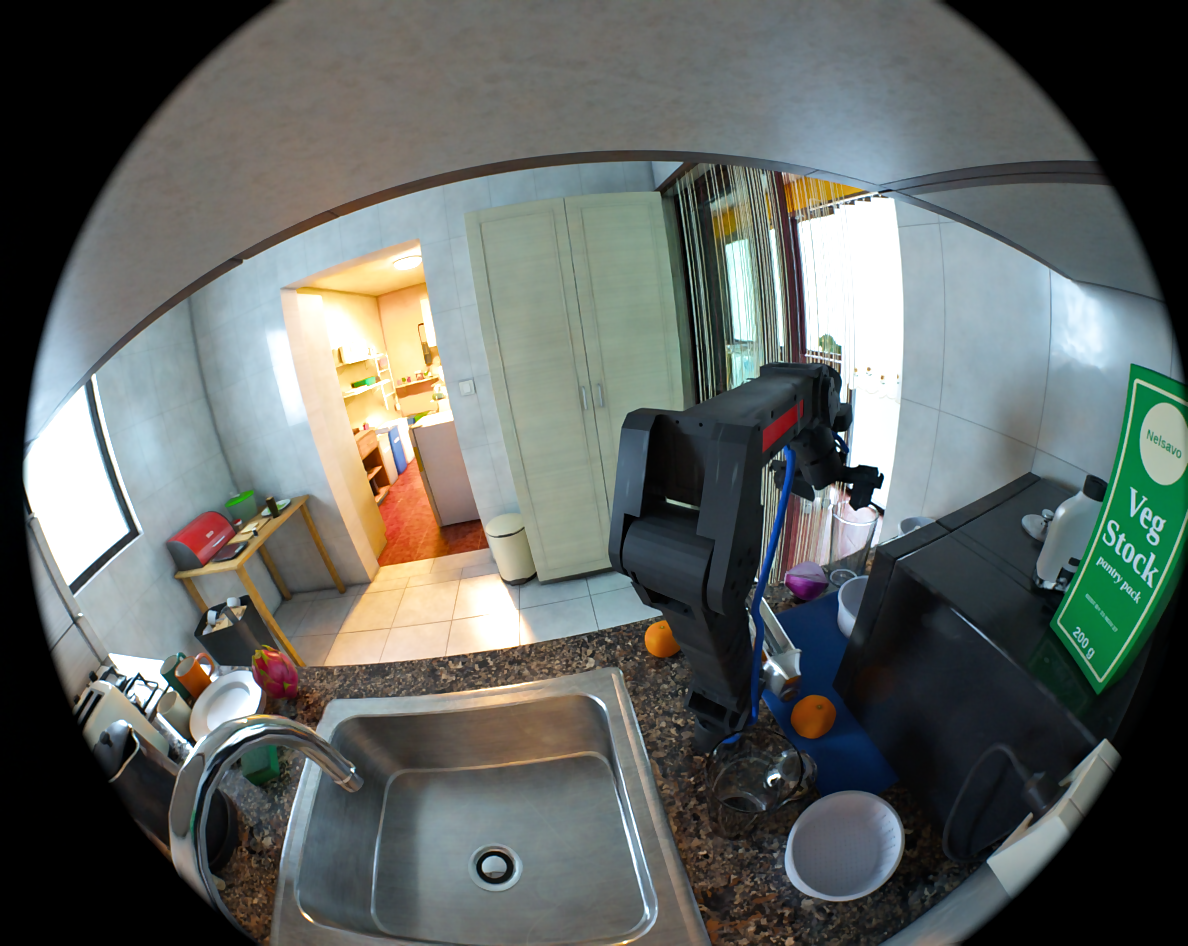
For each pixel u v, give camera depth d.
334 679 0.563
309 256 1.583
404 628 1.966
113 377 0.836
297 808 0.306
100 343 0.089
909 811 0.254
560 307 1.641
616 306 1.683
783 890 0.225
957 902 0.097
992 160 0.084
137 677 0.390
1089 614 0.130
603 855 0.407
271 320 1.654
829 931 0.160
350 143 0.085
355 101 0.063
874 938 0.128
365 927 0.221
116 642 0.680
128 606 0.831
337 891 0.245
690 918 0.217
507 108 0.096
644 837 0.320
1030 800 0.082
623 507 0.249
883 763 0.326
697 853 0.292
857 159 0.139
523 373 1.722
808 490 0.561
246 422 1.823
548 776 0.549
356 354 3.794
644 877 0.326
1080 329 0.268
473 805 0.492
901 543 0.344
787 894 0.219
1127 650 0.079
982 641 0.208
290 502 1.978
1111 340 0.212
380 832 0.414
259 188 0.082
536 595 2.166
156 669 0.476
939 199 0.167
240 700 0.454
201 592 1.422
